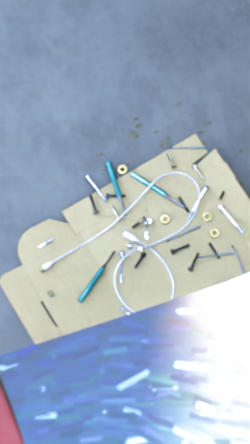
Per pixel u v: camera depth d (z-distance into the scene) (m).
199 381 1.389
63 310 2.109
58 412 1.377
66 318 2.103
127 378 1.390
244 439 1.366
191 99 2.284
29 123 2.269
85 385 1.387
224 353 1.399
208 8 2.347
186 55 2.314
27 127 2.266
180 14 2.343
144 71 2.303
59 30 2.332
